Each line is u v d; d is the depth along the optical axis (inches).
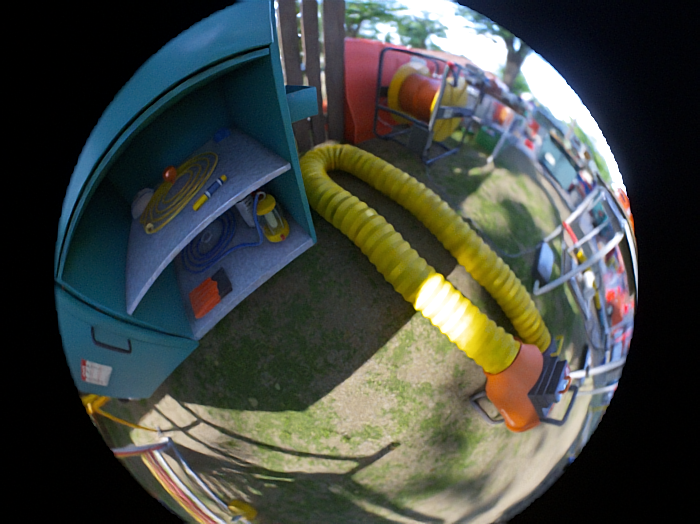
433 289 20.54
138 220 11.87
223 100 13.25
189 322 18.39
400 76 22.96
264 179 12.29
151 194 12.99
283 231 21.56
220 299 19.53
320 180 27.32
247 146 14.57
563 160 37.23
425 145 29.54
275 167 12.56
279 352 23.01
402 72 21.95
